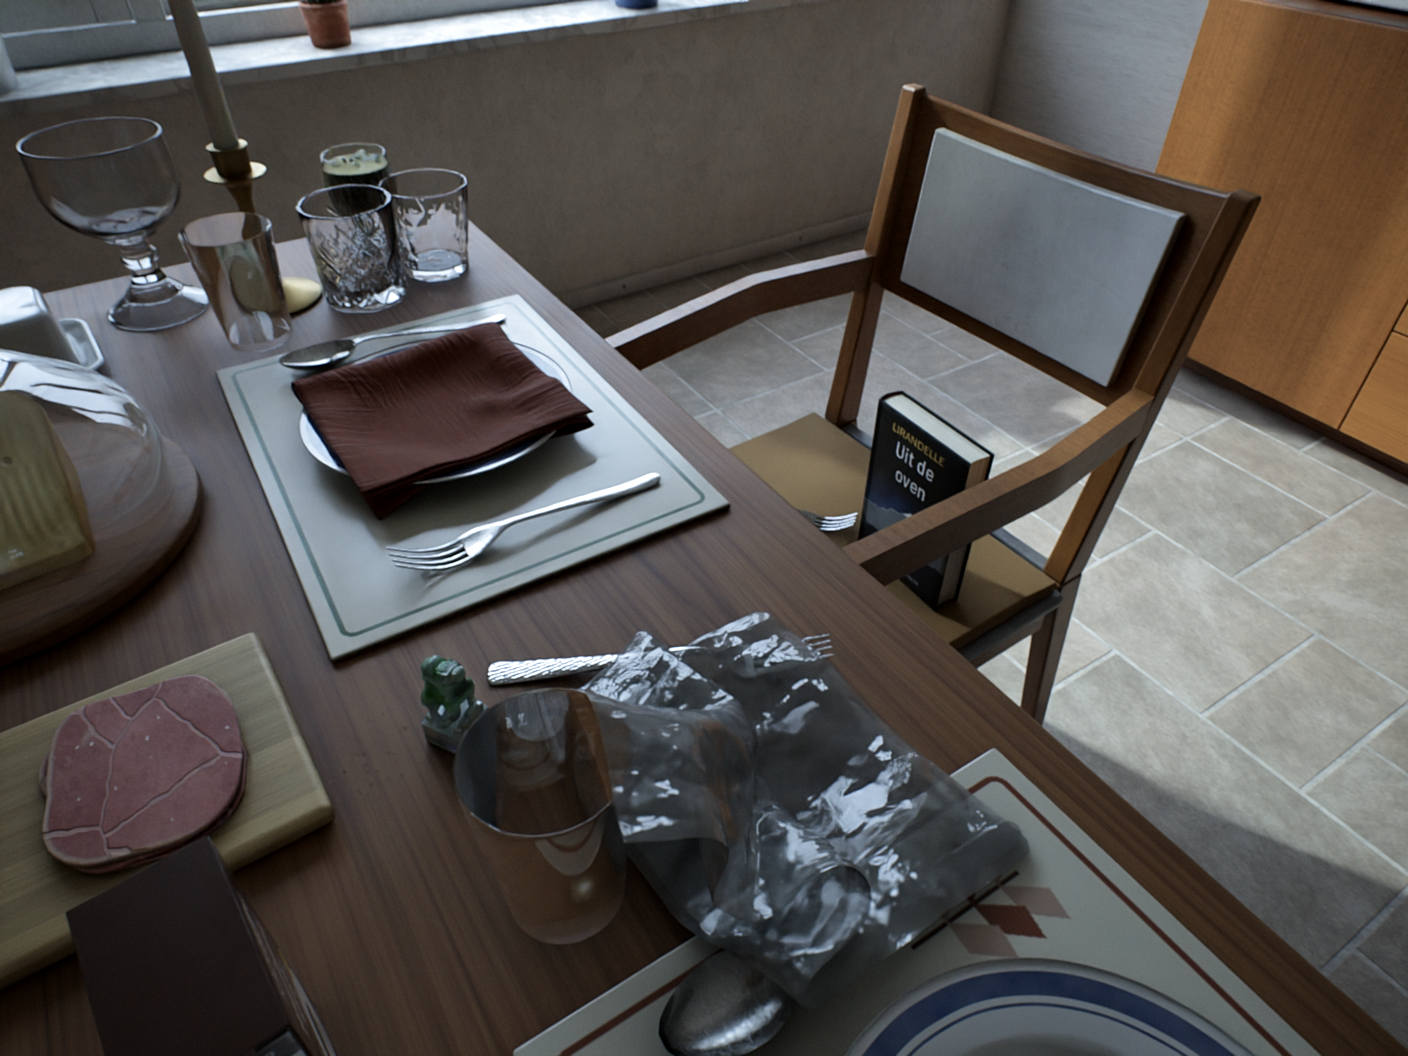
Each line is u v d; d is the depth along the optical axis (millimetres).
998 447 2030
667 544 636
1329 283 1887
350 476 660
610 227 2461
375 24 1961
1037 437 2060
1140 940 420
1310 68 1783
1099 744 1424
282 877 448
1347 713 1470
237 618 581
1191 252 873
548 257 2409
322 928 428
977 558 1066
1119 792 1358
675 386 2222
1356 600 1666
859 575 612
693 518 651
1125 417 888
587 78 2204
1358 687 1511
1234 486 1924
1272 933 427
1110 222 939
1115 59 2572
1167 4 2402
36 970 409
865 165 2828
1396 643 1586
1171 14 2403
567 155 2283
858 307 1215
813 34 2475
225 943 286
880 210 1148
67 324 855
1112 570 1726
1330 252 1866
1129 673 1533
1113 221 936
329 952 420
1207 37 1923
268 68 1727
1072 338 1007
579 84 2201
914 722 520
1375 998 1135
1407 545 1782
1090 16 2590
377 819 472
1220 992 402
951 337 2410
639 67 2260
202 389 788
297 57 1760
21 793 467
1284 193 1901
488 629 574
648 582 607
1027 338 1061
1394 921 1209
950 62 2787
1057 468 828
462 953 420
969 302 1113
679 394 2195
